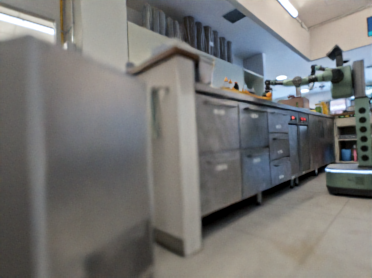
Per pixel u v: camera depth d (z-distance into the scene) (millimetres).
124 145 790
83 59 635
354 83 1983
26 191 491
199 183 1166
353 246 1066
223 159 1333
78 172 598
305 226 1333
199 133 1185
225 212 1668
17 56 502
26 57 495
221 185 1306
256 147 1722
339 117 3586
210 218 1554
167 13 3372
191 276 890
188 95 1108
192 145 1112
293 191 2216
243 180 1488
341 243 1101
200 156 1182
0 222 511
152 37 2782
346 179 1900
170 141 1108
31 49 496
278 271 895
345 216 1464
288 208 1689
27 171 491
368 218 1410
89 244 620
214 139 1278
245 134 1537
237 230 1323
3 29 3298
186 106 1094
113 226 715
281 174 1959
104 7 2337
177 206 1078
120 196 755
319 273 869
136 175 849
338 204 1726
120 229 746
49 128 527
